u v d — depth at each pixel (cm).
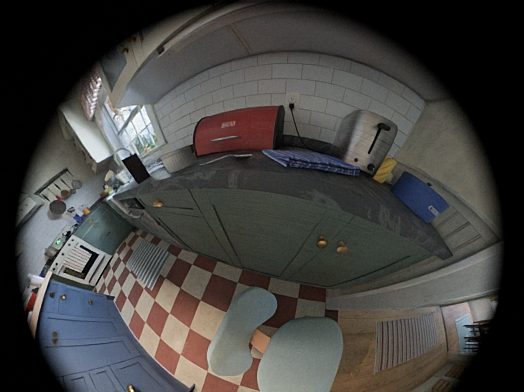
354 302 44.6
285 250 39.3
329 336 25.4
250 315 43.1
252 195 21.2
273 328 66.6
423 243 8.3
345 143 17.7
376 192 13.0
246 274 93.7
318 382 15.2
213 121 22.3
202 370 42.2
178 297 77.2
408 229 9.2
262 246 41.7
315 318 32.7
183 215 36.6
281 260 48.5
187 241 70.6
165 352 44.6
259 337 39.8
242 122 21.4
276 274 72.8
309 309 73.7
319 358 21.0
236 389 35.3
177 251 107.5
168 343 50.4
